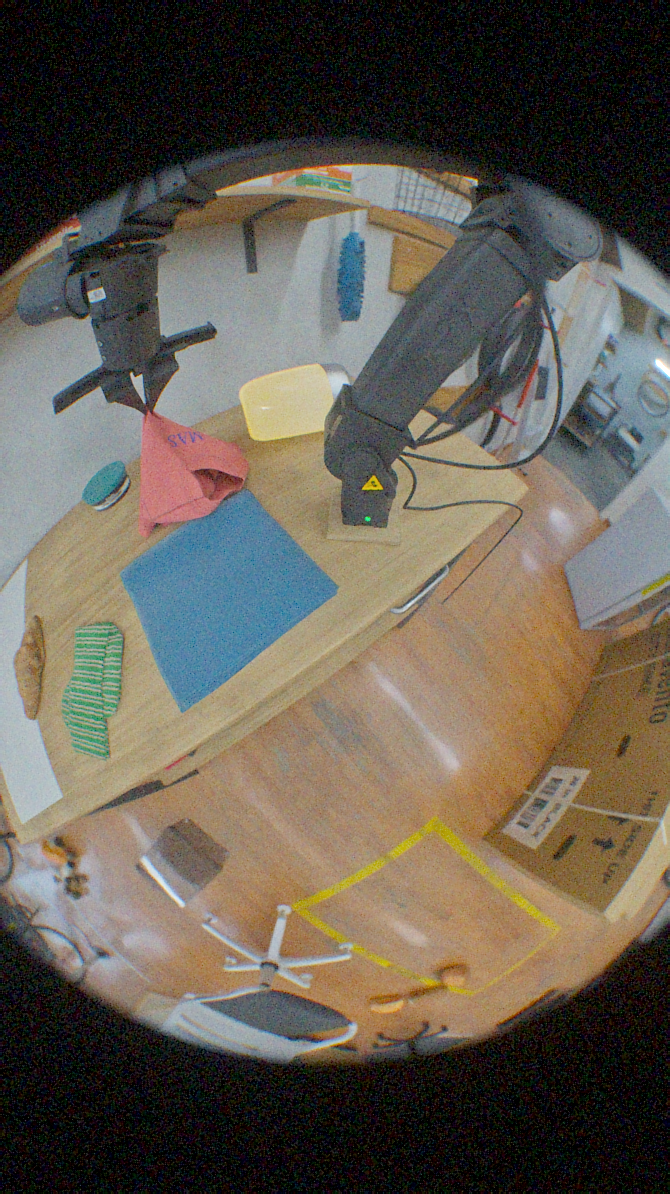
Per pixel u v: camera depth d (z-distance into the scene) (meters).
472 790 0.860
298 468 0.360
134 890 0.523
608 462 2.186
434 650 1.115
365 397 0.157
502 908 0.521
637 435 1.748
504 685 1.046
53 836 0.522
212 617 0.262
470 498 0.347
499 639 1.135
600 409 1.458
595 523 1.540
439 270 0.066
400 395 0.153
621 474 2.127
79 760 0.187
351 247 0.183
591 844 0.297
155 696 0.231
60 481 0.301
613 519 1.450
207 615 0.263
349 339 0.455
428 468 0.369
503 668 1.078
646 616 1.192
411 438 0.185
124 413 0.314
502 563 1.307
